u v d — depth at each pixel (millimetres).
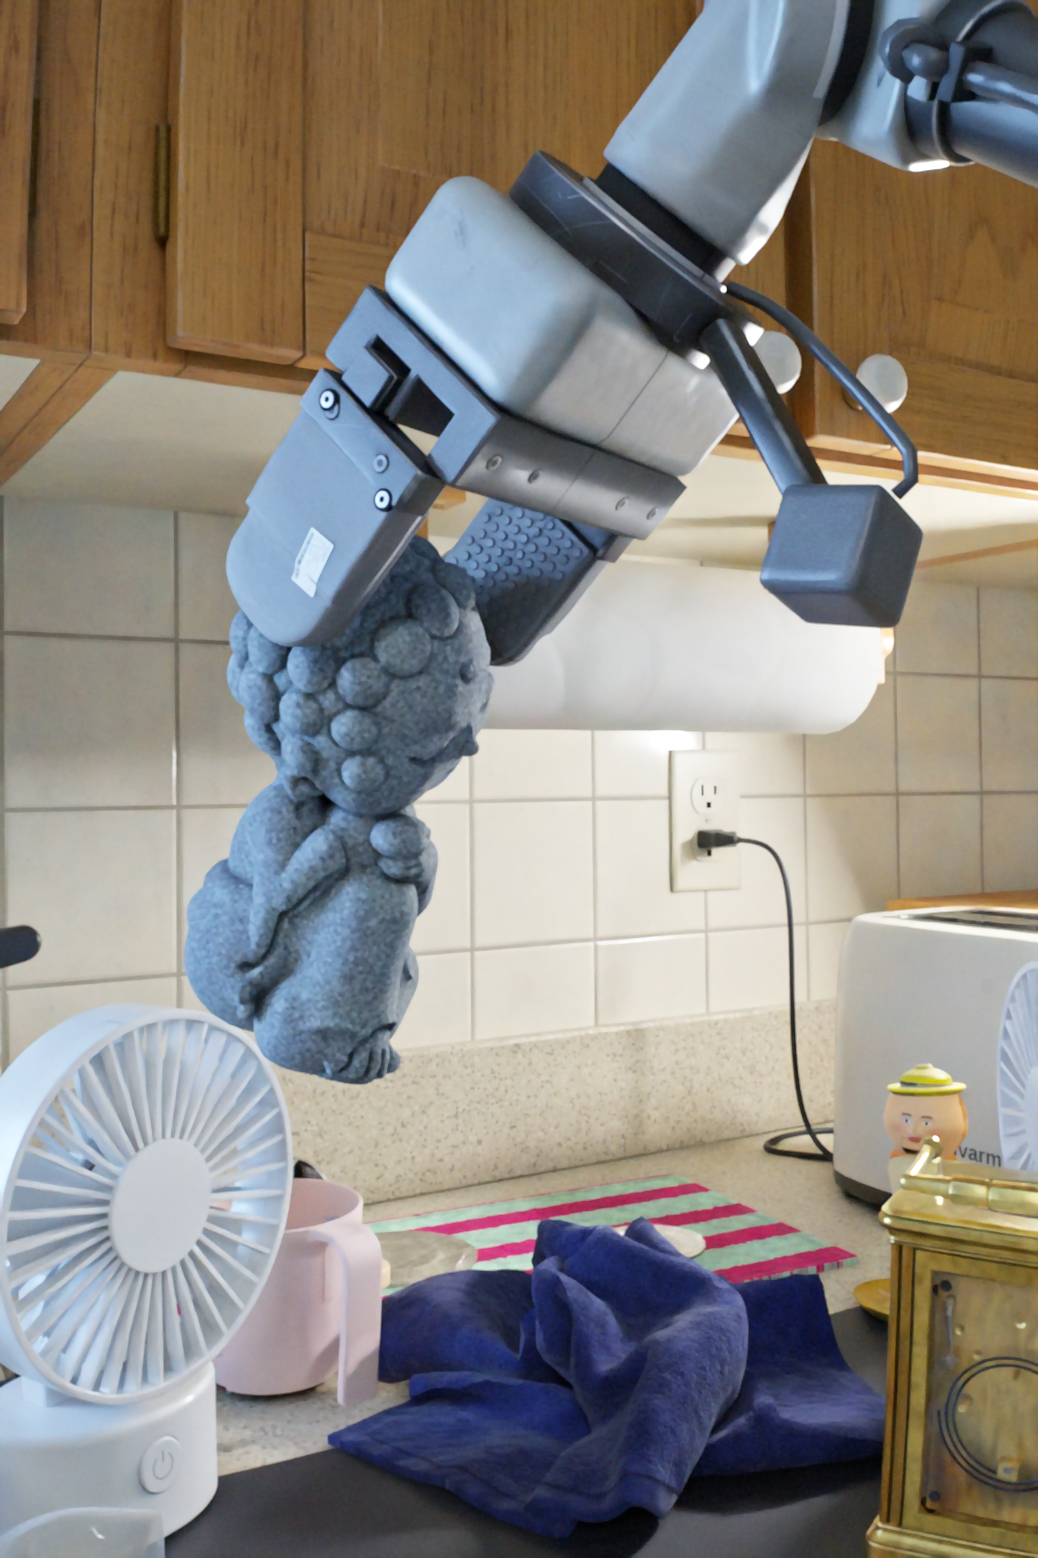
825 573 278
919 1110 723
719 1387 552
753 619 828
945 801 1254
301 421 330
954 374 799
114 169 574
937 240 797
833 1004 1160
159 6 584
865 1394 621
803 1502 534
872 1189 909
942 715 1254
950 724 1259
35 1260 469
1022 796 1307
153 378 605
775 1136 1095
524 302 299
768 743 1149
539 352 299
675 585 811
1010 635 1303
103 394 628
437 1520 527
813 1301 678
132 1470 497
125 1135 495
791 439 297
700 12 709
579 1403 577
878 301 769
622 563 811
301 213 595
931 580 1243
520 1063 1004
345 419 321
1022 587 1293
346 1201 694
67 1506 482
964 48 263
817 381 745
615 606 778
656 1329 595
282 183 590
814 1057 1148
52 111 561
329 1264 640
